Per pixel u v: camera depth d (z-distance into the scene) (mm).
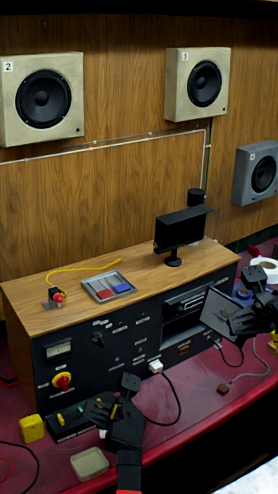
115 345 1056
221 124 1551
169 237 1117
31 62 1076
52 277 1143
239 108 1577
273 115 1691
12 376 1193
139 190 1445
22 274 1316
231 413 1013
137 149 1395
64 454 915
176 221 1075
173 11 1345
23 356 1027
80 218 1362
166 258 1210
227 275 1201
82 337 991
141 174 1430
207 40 1417
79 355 1005
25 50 1134
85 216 1369
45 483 831
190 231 1151
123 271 1163
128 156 1385
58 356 962
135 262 1207
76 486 823
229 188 1670
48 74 1108
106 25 1226
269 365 1167
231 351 1253
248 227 1811
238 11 1479
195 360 1230
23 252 1297
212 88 1401
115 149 1354
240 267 1743
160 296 1080
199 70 1349
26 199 1253
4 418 1030
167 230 1106
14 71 1062
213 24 1412
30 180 1243
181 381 1148
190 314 1287
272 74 1625
